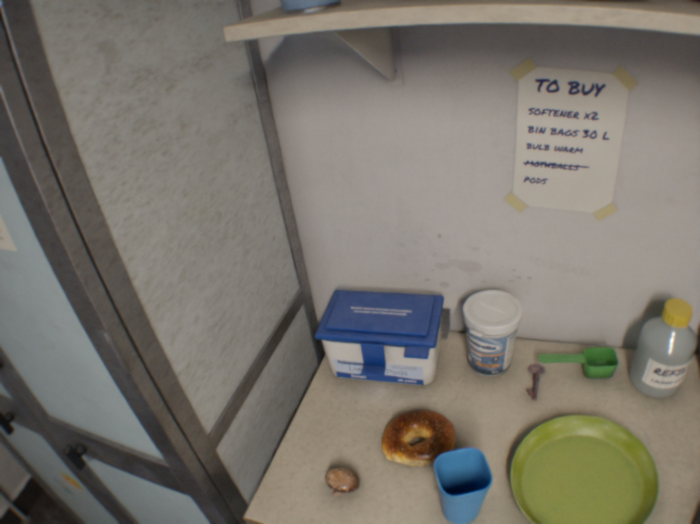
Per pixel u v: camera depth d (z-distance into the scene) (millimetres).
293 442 744
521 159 686
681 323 633
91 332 488
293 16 416
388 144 741
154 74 503
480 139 691
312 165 804
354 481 644
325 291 960
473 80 643
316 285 958
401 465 687
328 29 409
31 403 711
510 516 595
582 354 763
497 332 725
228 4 611
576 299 793
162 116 526
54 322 524
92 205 441
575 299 793
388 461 696
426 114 694
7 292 529
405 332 752
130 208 496
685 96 553
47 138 380
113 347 481
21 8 327
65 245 416
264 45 703
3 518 1420
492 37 600
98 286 459
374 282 909
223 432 691
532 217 735
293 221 857
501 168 706
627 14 323
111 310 479
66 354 562
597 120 615
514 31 586
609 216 690
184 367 605
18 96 346
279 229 820
